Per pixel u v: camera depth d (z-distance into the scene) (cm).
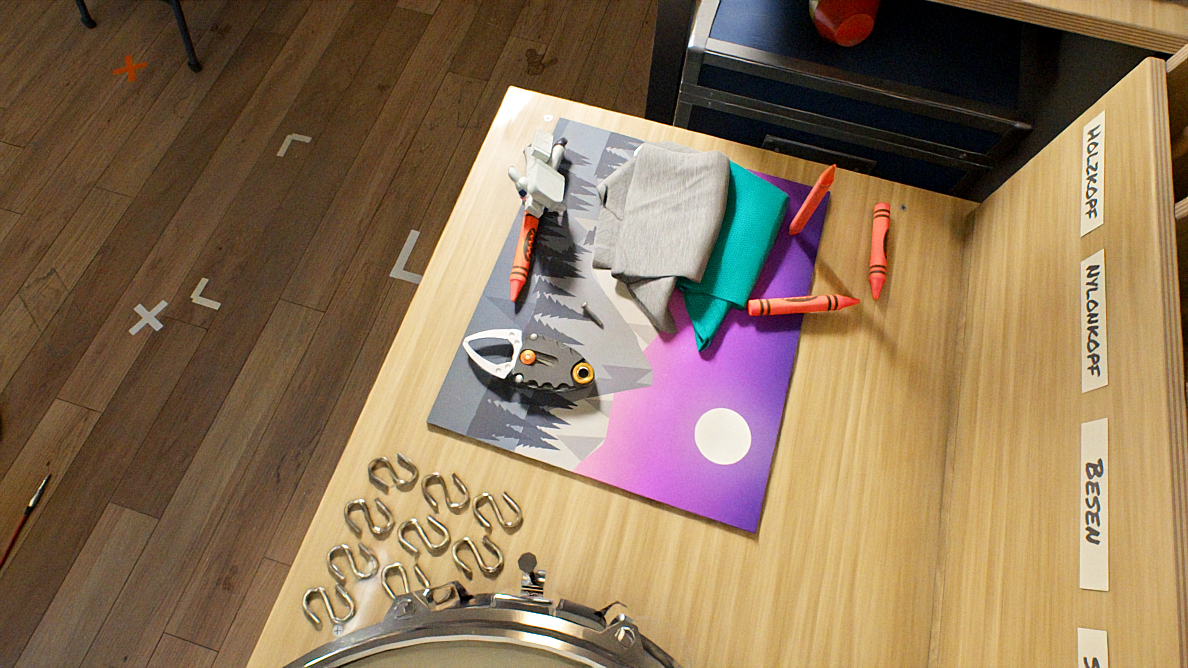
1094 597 30.9
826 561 45.8
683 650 43.4
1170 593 27.0
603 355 51.1
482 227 56.0
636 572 45.3
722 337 51.9
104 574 126.8
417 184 163.1
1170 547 27.6
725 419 49.2
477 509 46.5
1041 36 80.2
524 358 48.9
